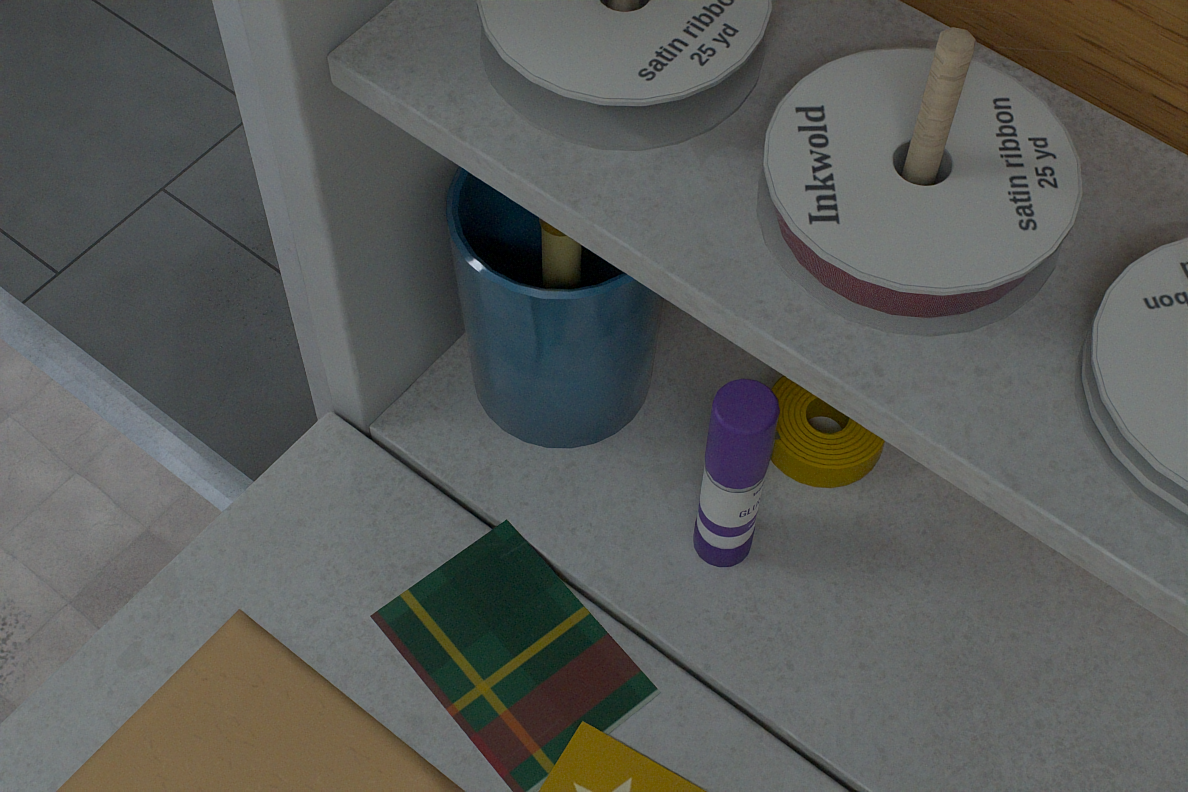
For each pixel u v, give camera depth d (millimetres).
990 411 389
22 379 1674
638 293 525
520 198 432
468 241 556
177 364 1686
